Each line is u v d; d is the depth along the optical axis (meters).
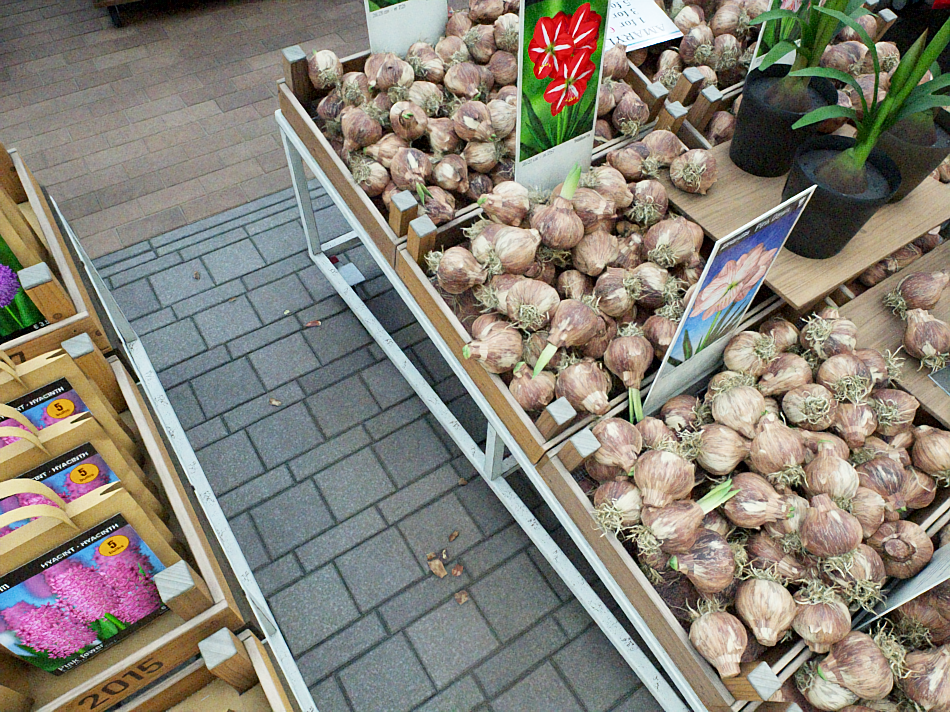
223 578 0.994
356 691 1.384
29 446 0.810
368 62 1.431
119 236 2.146
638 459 1.094
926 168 1.348
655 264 1.300
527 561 1.555
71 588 0.805
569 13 1.187
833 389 1.200
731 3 1.731
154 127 2.483
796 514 1.115
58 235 1.227
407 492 1.649
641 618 1.179
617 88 1.580
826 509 1.062
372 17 1.488
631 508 1.106
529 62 1.202
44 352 1.057
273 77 2.699
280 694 0.946
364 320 1.774
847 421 1.205
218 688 1.002
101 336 1.098
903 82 1.093
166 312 1.967
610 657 1.437
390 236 1.342
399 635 1.451
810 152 1.307
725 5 1.734
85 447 0.845
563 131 1.371
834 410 1.192
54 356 0.895
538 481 1.262
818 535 1.044
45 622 0.811
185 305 1.983
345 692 1.385
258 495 1.634
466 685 1.396
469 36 1.516
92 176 2.312
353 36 2.899
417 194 1.334
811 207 1.247
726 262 0.974
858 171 1.221
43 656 0.844
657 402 1.279
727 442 1.133
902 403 1.238
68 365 0.901
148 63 2.734
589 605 1.352
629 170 1.402
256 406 1.783
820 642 1.062
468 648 1.440
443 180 1.370
